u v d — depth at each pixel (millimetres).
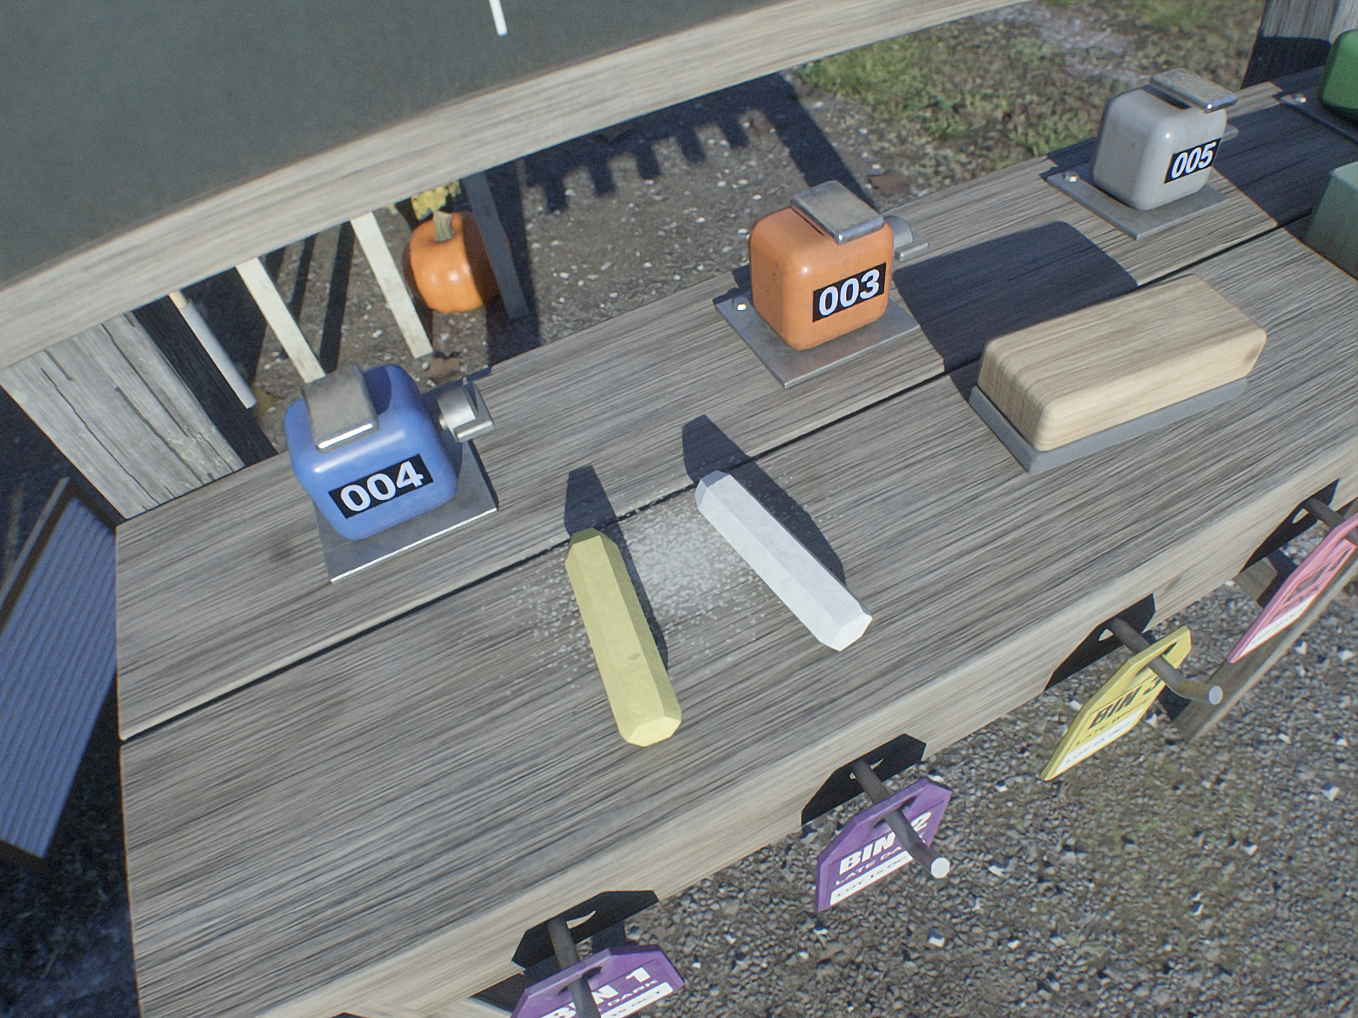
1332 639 1150
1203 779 1058
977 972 959
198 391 382
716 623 318
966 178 2006
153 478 391
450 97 315
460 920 261
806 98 2373
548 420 400
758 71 355
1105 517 325
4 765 1128
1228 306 335
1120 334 332
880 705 289
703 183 2137
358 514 341
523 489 374
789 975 988
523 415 405
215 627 347
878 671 297
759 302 402
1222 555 376
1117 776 1080
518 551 352
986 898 1011
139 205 289
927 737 359
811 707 292
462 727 304
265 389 1834
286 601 351
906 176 2045
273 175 299
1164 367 319
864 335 404
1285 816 1010
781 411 384
